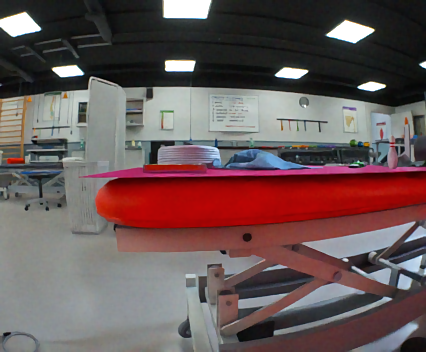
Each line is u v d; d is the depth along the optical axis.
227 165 0.626
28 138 5.560
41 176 2.960
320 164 6.698
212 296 0.709
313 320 0.665
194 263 1.564
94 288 1.124
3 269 1.099
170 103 6.108
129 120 5.955
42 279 1.109
